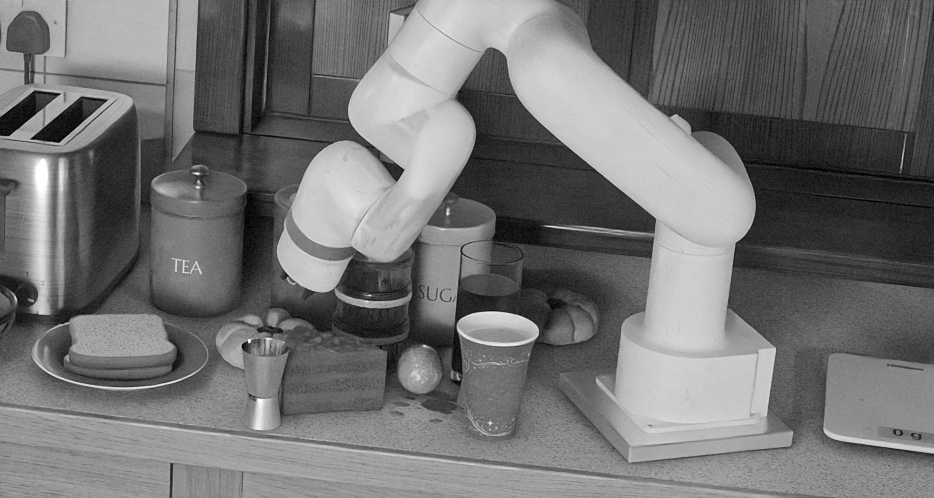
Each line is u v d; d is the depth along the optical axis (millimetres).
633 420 2209
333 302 2388
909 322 2566
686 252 2164
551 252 2684
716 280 2179
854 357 2407
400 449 2149
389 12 2567
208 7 2625
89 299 2373
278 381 2153
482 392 2158
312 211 2153
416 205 2115
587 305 2440
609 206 2553
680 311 2186
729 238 2066
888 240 2524
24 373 2235
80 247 2335
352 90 2751
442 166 2106
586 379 2296
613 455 2174
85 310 2369
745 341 2228
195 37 2658
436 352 2267
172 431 2151
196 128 2679
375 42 2731
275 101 2765
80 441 2164
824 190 2672
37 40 2632
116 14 2647
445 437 2181
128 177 2455
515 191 2574
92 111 2484
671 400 2195
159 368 2217
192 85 2679
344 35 2731
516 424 2196
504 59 2724
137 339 2247
